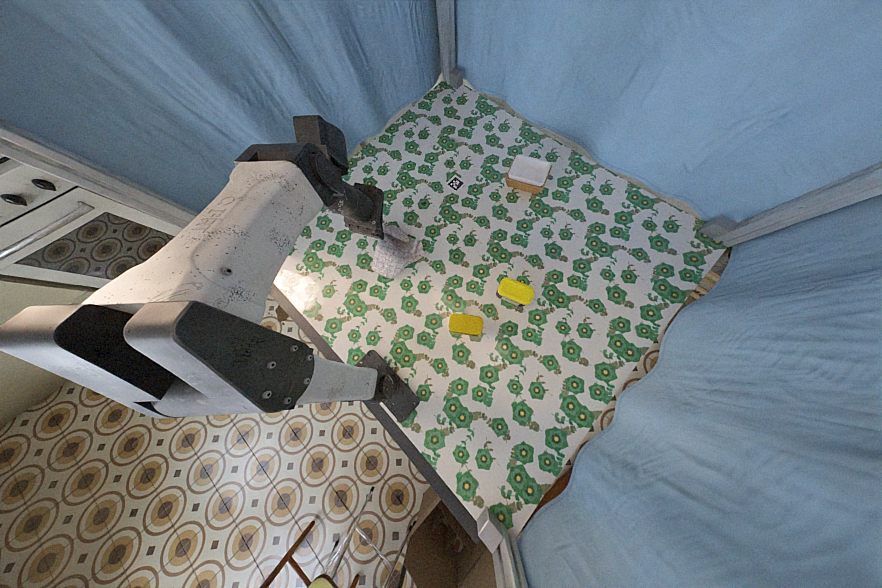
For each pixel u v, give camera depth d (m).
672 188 0.596
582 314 0.548
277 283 0.622
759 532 0.241
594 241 0.599
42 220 1.021
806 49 0.370
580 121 0.641
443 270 0.603
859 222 0.401
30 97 0.357
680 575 0.253
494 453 0.479
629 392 0.480
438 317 0.568
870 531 0.204
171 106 0.442
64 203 1.026
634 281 0.562
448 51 0.710
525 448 0.478
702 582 0.239
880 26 0.334
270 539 1.217
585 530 0.369
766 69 0.401
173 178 0.491
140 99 0.418
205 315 0.131
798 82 0.389
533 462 0.470
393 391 0.500
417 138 0.737
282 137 0.572
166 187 0.492
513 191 0.659
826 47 0.360
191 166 0.502
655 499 0.314
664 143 0.546
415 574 0.890
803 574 0.212
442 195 0.670
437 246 0.624
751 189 0.505
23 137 0.346
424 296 0.586
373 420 1.336
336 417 1.356
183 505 1.287
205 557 1.219
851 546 0.207
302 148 0.233
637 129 0.552
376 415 0.516
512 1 0.564
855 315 0.303
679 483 0.314
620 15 0.464
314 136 0.287
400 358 0.545
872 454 0.227
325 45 0.530
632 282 0.562
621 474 0.371
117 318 0.138
